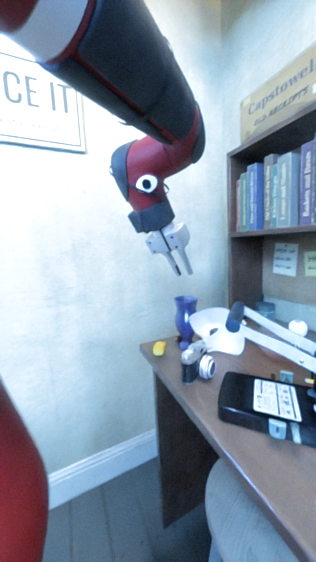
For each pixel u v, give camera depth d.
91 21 0.146
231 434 0.392
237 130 1.059
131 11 0.161
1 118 0.735
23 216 0.801
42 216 0.827
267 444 0.369
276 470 0.327
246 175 0.804
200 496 0.906
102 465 1.004
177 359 0.655
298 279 0.836
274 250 0.919
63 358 0.904
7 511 0.155
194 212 1.117
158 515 0.881
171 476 0.832
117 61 0.173
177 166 0.394
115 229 0.950
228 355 0.665
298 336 0.434
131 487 0.988
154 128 0.267
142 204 0.451
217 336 0.694
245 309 0.486
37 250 0.830
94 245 0.918
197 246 1.143
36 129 0.780
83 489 0.975
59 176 0.840
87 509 0.913
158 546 0.791
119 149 0.416
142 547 0.790
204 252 1.165
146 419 1.100
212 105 1.108
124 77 0.187
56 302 0.874
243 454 0.354
